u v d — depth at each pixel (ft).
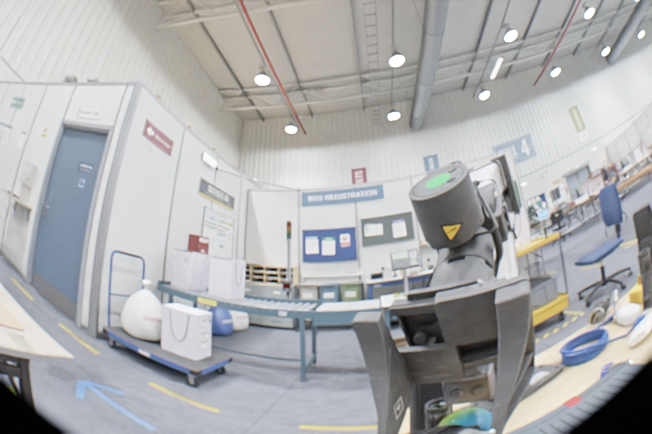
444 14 28.793
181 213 9.518
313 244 13.336
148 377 2.319
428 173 0.796
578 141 35.387
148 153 8.779
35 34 15.771
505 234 0.642
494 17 38.242
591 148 33.178
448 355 0.307
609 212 4.294
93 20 23.064
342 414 2.111
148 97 9.596
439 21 29.260
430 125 47.367
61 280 4.095
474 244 0.582
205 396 2.321
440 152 43.646
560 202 29.779
